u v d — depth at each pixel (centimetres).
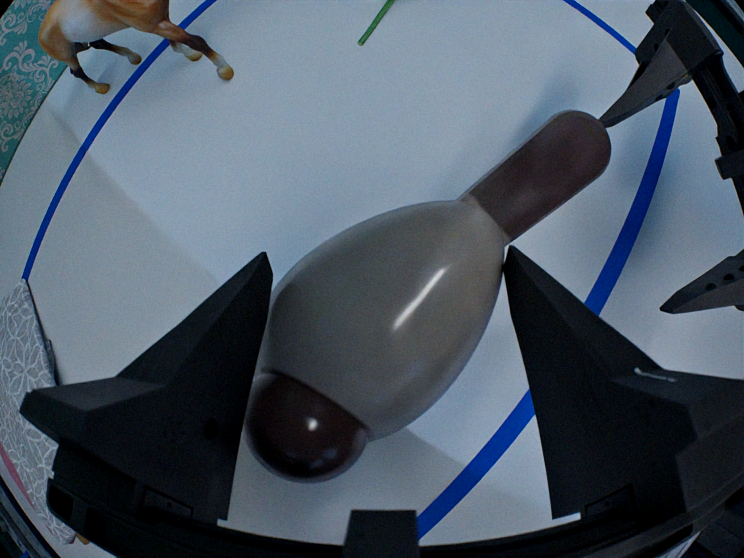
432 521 18.2
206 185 19.9
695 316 18.4
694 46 6.2
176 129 20.3
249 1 21.0
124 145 20.4
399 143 19.7
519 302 9.4
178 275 19.6
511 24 20.2
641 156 19.3
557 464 7.3
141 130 20.4
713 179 19.0
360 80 20.1
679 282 18.7
